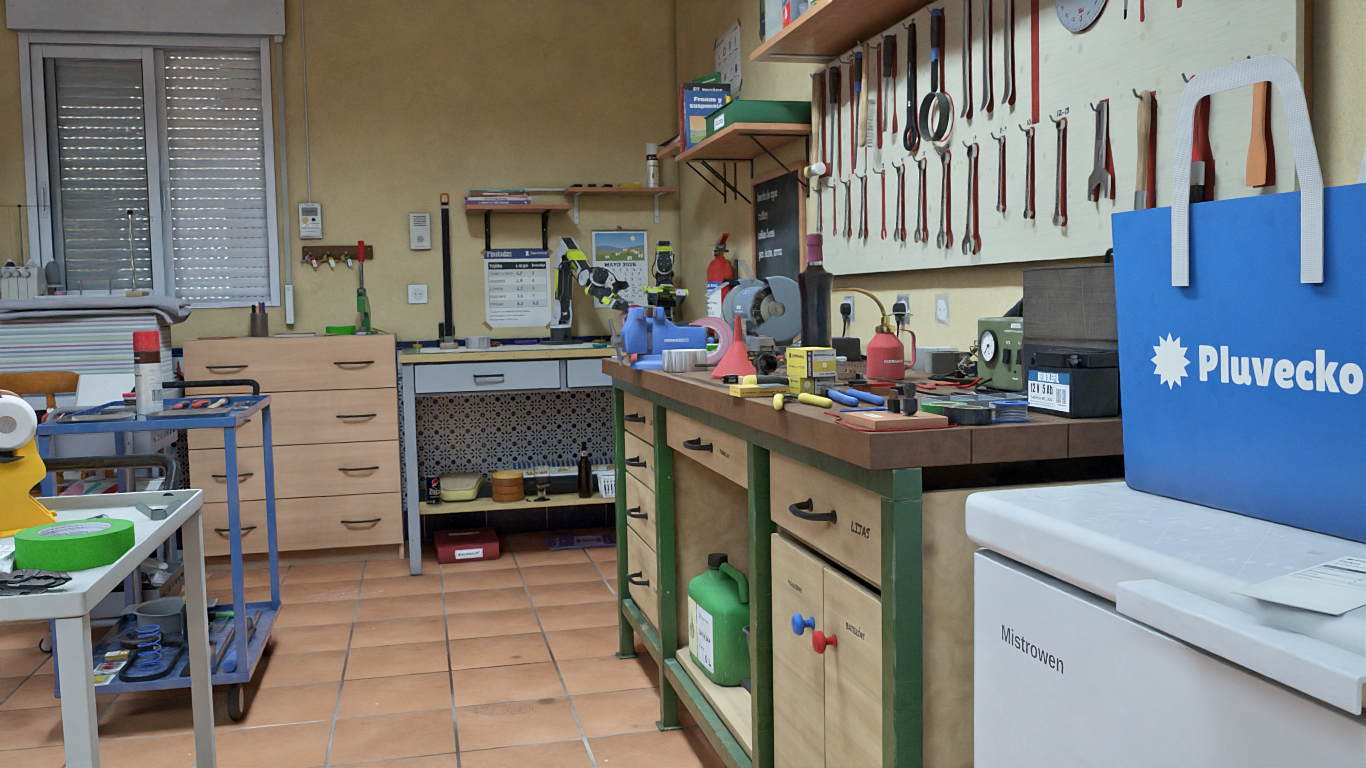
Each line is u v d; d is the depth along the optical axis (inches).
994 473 78.44
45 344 161.46
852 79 119.31
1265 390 39.53
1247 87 62.83
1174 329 43.76
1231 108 64.16
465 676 125.02
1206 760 33.35
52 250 181.89
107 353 163.53
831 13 107.68
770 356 80.65
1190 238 42.50
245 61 190.07
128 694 120.78
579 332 203.47
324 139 190.89
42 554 48.05
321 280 192.28
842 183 123.27
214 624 130.15
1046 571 41.68
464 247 197.64
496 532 201.78
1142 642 36.23
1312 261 36.87
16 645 139.27
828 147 126.98
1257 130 61.44
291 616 150.71
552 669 126.90
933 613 55.84
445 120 195.45
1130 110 73.31
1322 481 37.42
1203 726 33.44
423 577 171.17
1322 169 59.83
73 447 135.34
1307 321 37.50
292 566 180.09
